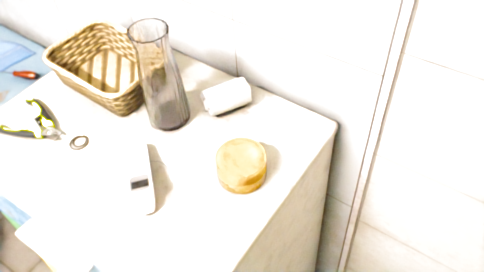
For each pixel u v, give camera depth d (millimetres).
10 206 872
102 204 758
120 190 774
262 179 754
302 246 1059
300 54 816
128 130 863
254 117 870
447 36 640
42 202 767
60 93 939
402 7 642
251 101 870
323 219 1153
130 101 861
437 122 749
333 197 1059
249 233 710
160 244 705
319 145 820
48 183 791
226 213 735
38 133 846
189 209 743
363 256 1174
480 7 589
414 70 708
